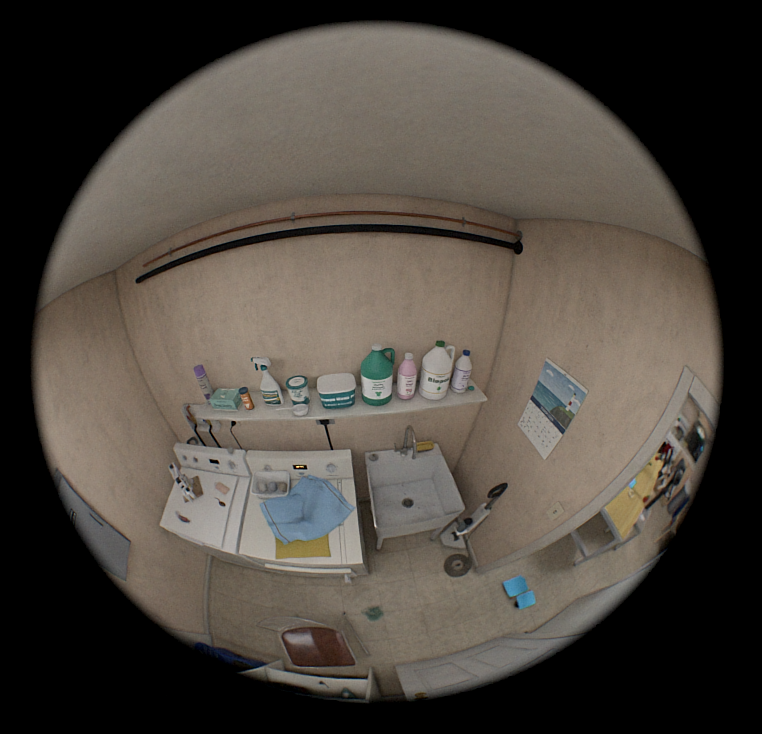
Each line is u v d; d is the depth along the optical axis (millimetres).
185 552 732
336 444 1414
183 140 94
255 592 836
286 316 952
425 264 919
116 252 343
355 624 725
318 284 904
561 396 713
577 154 119
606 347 473
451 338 1127
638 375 326
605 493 367
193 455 1064
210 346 951
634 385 343
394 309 1010
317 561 733
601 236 378
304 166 398
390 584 1101
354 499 1097
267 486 1061
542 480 764
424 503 1375
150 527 536
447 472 1333
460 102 123
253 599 759
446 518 1055
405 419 1375
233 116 105
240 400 998
